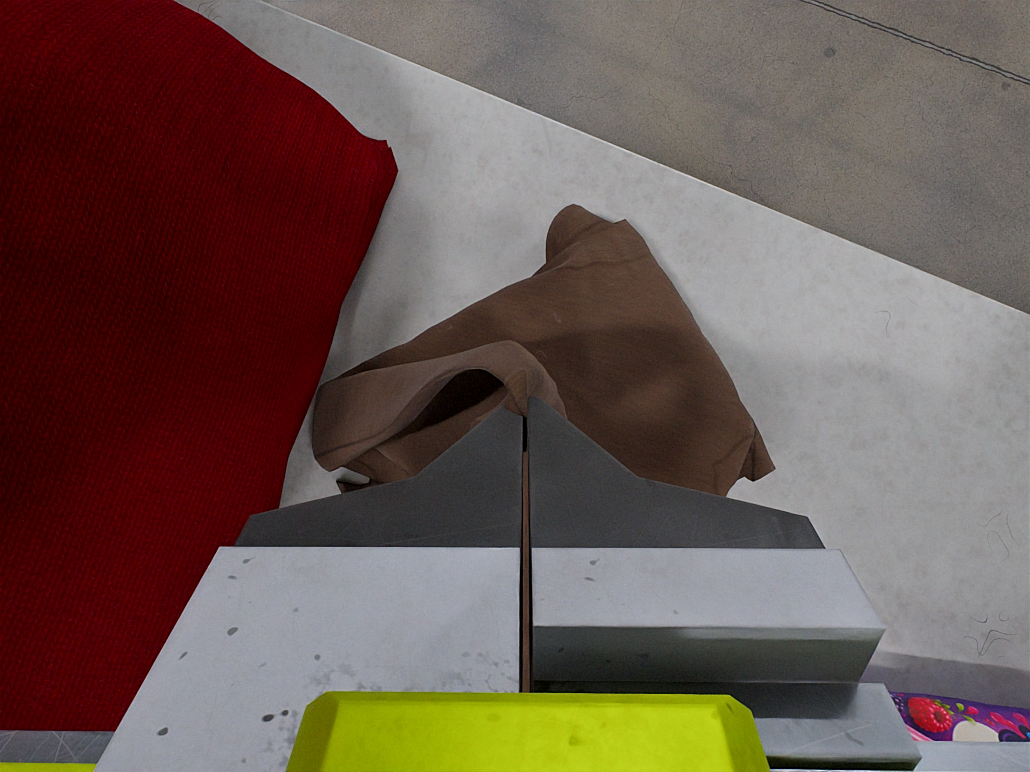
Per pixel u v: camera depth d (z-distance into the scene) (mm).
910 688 243
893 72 1031
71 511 205
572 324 242
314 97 237
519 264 263
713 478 243
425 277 266
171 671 60
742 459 239
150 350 211
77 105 198
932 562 244
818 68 1042
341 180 238
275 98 231
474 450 104
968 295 247
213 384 222
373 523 81
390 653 62
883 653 244
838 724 65
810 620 64
